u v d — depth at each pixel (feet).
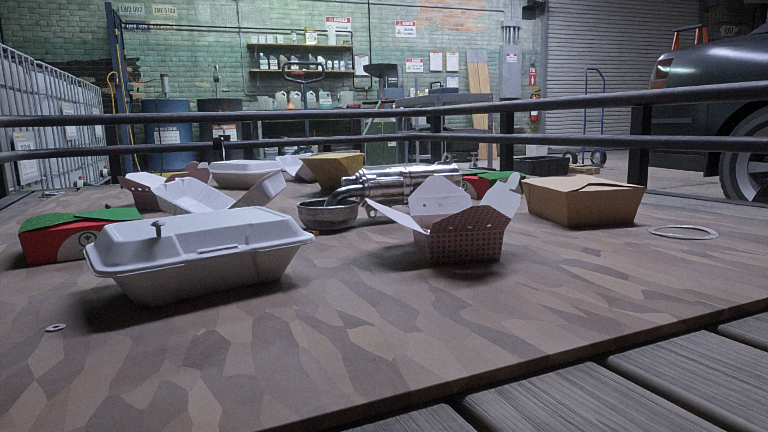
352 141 7.369
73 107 13.848
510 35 27.664
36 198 5.002
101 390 1.171
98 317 1.633
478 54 27.226
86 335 1.491
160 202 2.986
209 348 1.377
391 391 1.128
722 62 9.353
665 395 1.187
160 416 1.058
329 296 1.764
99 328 1.541
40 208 4.050
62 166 12.325
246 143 6.706
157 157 20.268
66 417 1.065
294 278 1.985
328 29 23.735
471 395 1.175
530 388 1.198
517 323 1.482
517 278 1.899
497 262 2.120
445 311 1.592
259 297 1.776
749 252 2.154
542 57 28.598
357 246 2.472
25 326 1.575
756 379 1.208
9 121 5.505
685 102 3.997
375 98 25.633
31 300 1.820
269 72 23.377
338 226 2.815
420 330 1.453
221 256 1.716
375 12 24.895
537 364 1.269
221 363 1.287
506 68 27.672
